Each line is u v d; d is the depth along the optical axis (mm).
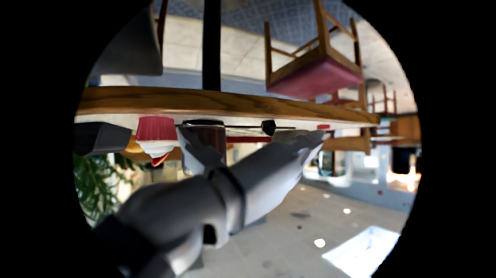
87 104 152
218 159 152
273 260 2430
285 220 3829
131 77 1573
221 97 217
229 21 906
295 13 832
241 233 3304
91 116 185
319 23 580
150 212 82
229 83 1964
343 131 3782
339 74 661
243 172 118
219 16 576
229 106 221
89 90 152
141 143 220
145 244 70
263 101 243
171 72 1569
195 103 203
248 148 4232
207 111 211
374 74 1583
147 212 82
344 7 714
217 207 99
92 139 225
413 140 3313
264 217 3725
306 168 7035
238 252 2673
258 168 119
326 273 2031
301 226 3493
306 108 277
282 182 126
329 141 1063
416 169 3580
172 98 192
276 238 3072
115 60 461
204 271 2193
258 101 239
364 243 3035
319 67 613
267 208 148
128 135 350
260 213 144
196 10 792
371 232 3140
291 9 802
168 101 190
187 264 96
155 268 66
